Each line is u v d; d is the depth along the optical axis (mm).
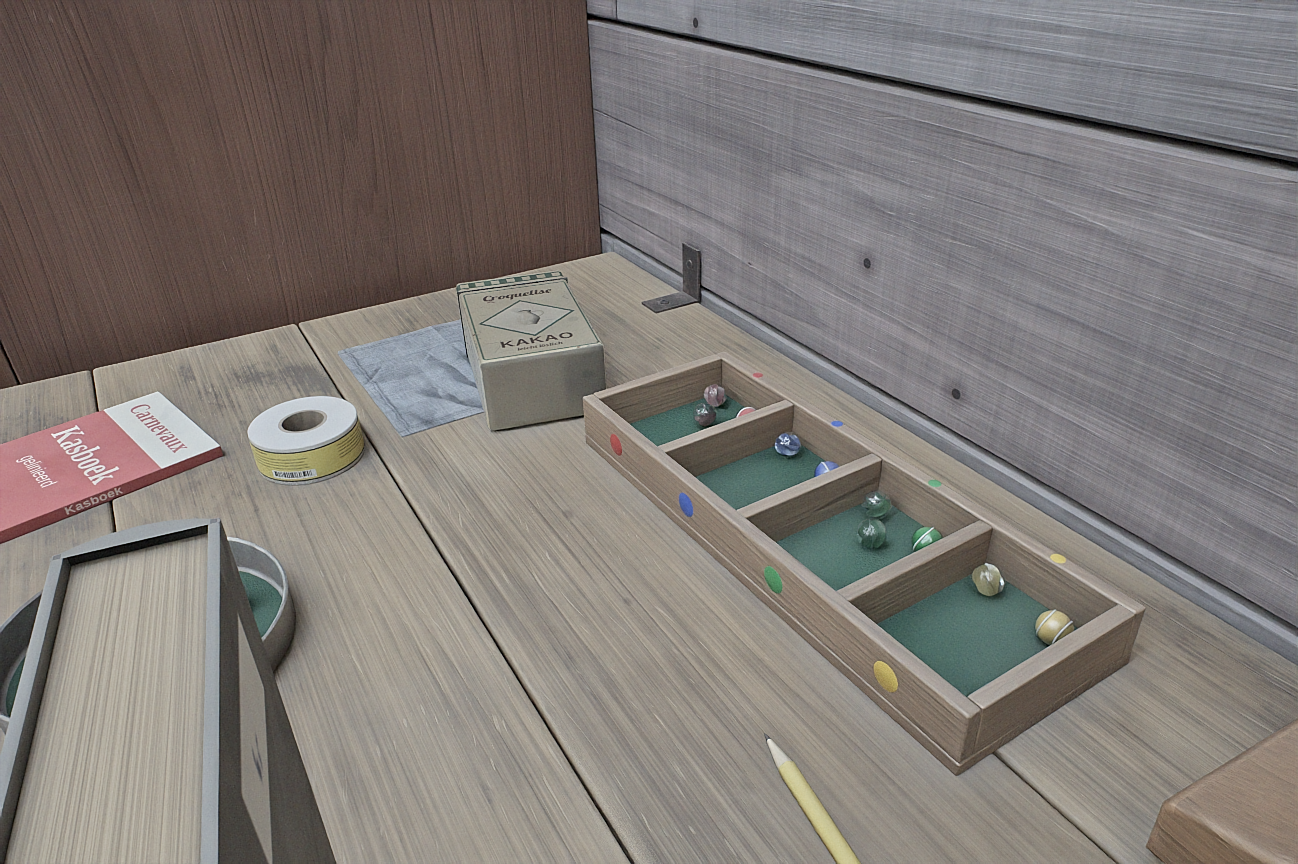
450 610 454
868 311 593
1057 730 381
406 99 755
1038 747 374
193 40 664
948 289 527
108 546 168
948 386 550
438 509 527
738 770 369
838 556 468
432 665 423
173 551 171
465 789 365
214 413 632
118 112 661
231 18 670
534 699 406
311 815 205
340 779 371
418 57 746
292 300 780
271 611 450
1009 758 371
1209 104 378
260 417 572
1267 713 387
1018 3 439
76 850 119
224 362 699
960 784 360
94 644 151
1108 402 457
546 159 840
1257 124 365
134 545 175
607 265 850
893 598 424
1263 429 396
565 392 595
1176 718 385
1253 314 386
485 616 451
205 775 125
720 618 443
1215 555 432
